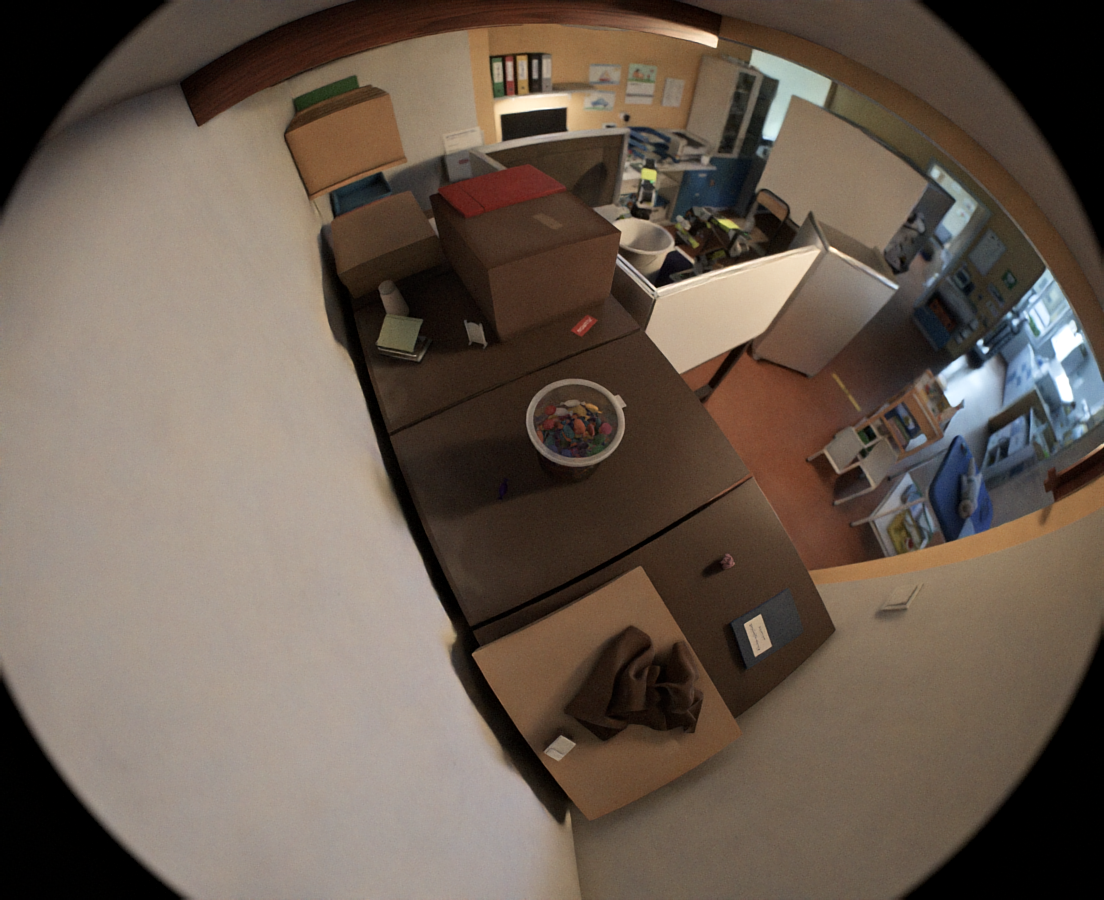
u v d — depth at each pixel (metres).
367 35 0.186
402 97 1.080
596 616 0.469
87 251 0.062
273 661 0.153
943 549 0.431
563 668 0.439
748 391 2.266
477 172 1.293
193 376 0.185
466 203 0.655
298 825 0.072
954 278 1.981
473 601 0.575
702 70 1.726
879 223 1.429
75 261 0.054
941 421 1.248
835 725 0.292
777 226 3.245
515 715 0.409
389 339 0.735
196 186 0.191
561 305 0.759
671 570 0.595
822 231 1.389
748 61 1.638
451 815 0.185
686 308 0.925
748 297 1.061
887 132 1.705
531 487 0.657
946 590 0.329
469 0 0.184
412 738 0.236
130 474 0.103
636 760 0.374
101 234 0.071
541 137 1.291
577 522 0.632
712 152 2.374
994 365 2.706
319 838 0.074
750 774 0.310
